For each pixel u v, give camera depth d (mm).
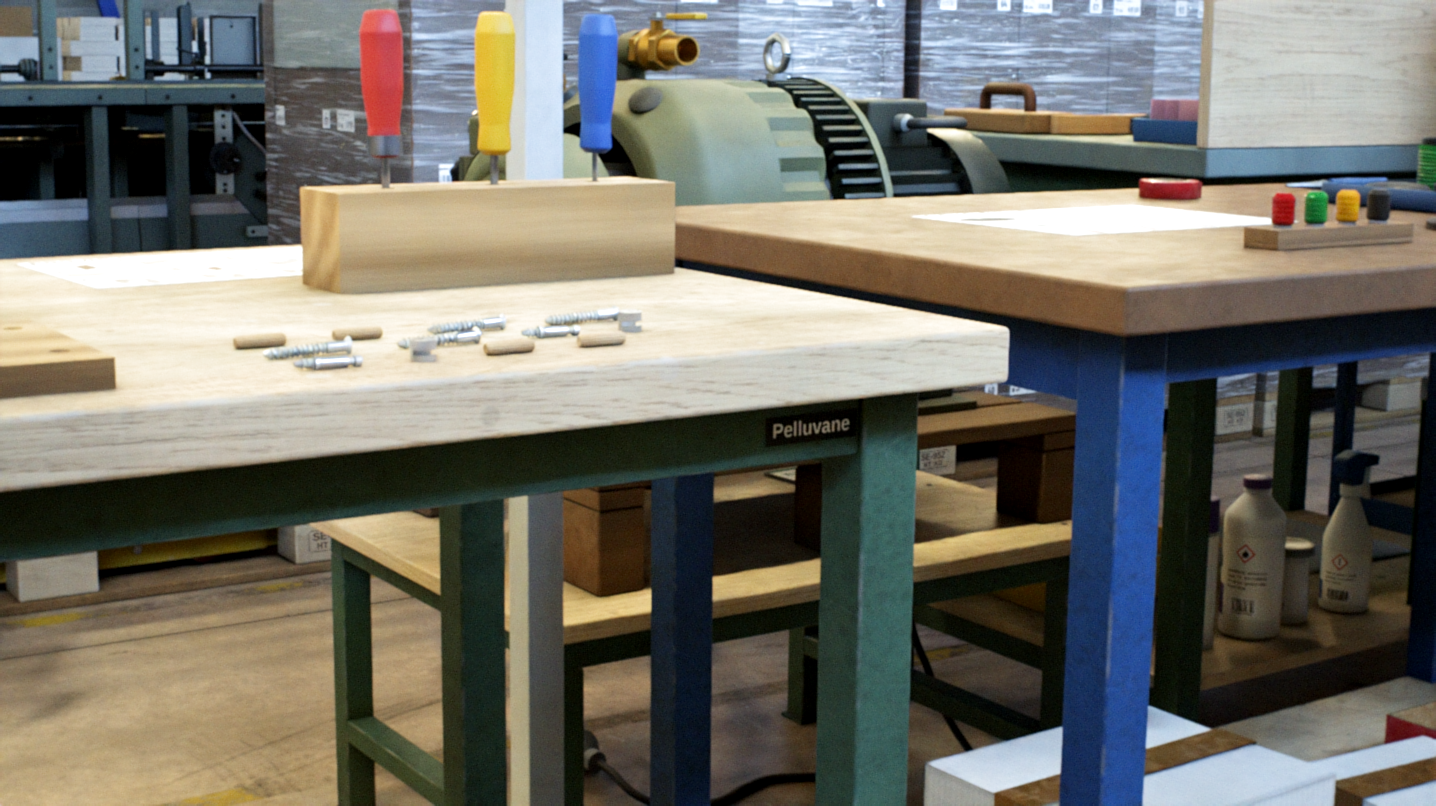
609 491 2145
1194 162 2430
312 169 4252
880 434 1254
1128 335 1309
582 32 1485
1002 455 2564
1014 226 1738
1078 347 1407
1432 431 2557
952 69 4528
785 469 2802
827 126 2390
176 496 1008
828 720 1305
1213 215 1891
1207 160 2413
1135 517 1395
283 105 4393
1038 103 4684
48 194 5766
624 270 1499
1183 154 2444
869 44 4387
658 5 4070
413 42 3789
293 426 990
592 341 1140
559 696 1939
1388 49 2571
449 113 3857
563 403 1075
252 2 11848
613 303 1341
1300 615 2856
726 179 2247
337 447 1005
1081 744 1432
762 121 2300
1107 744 1414
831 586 1289
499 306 1319
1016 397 4793
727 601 2167
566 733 2111
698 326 1234
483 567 1767
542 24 1820
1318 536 3353
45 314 1256
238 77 5988
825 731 1309
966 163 2576
